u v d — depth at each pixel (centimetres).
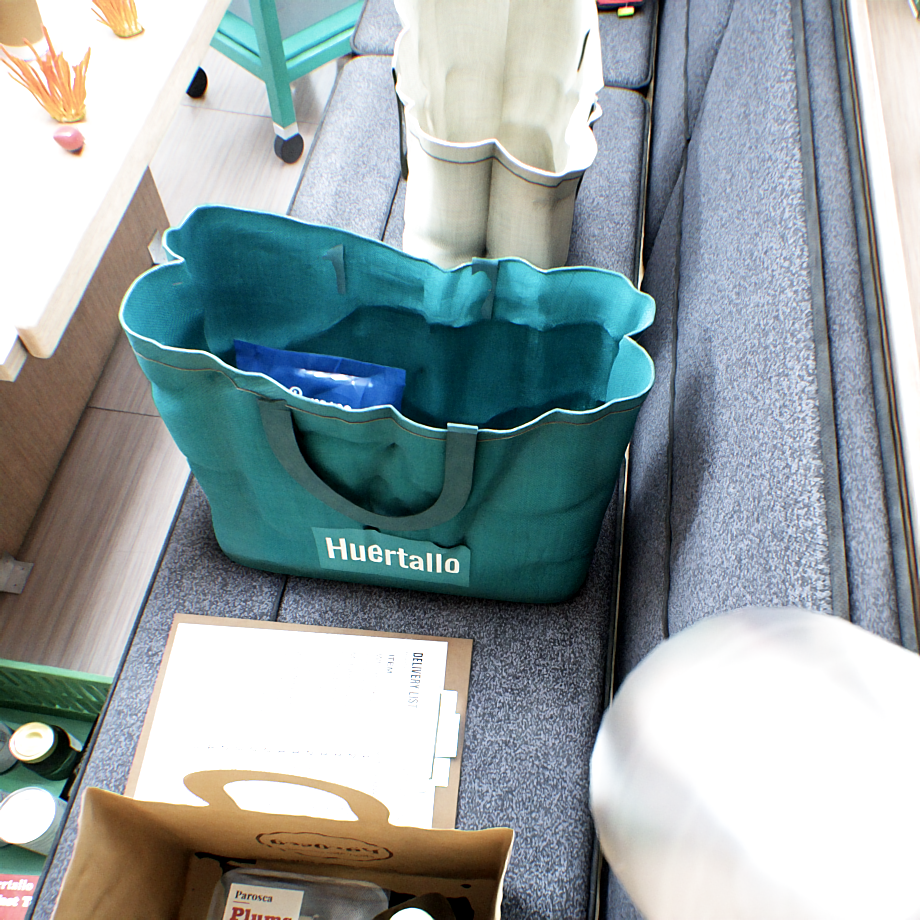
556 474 68.6
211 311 76.8
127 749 79.5
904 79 68.1
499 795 79.6
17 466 134.7
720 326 70.3
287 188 184.6
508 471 69.6
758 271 62.5
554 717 84.1
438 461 66.8
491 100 110.4
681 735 10.1
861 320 53.3
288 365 73.4
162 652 84.3
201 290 73.4
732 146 77.3
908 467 48.3
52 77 77.1
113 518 143.0
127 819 60.1
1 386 127.9
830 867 7.8
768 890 8.3
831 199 58.6
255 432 65.6
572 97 97.5
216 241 71.1
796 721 9.2
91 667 130.4
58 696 114.7
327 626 86.5
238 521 82.8
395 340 82.0
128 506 144.3
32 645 131.4
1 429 129.3
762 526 52.3
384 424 63.5
